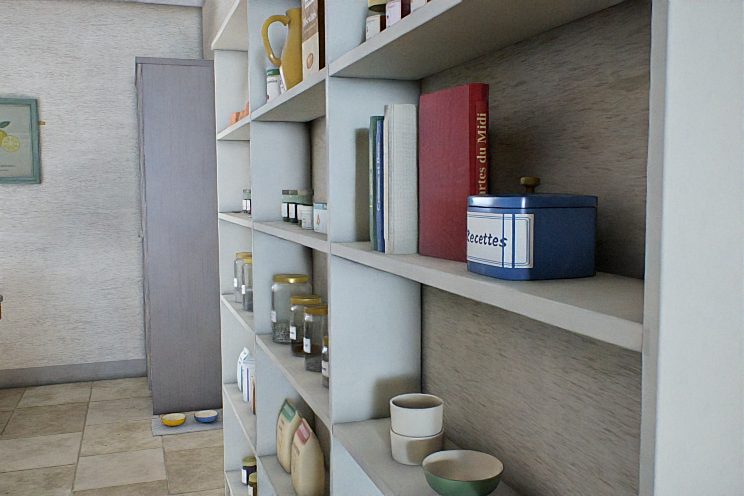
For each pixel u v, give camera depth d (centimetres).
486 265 78.8
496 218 76.4
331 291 131.4
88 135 487.8
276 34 210.5
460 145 93.2
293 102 166.4
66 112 482.3
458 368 123.2
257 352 216.3
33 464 349.2
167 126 413.3
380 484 108.3
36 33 472.6
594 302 61.0
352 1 128.3
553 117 93.2
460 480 103.8
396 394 137.3
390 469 111.5
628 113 79.2
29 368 487.7
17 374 485.6
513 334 104.9
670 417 50.2
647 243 50.2
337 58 128.3
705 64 48.7
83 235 491.9
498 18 84.7
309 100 162.8
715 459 51.8
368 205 132.4
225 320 298.4
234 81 291.8
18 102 470.6
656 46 48.6
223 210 294.5
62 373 494.7
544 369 97.3
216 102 290.2
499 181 107.4
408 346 137.2
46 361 490.8
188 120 416.8
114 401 452.3
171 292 421.5
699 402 50.9
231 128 250.3
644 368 50.9
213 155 422.9
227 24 244.9
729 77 49.4
